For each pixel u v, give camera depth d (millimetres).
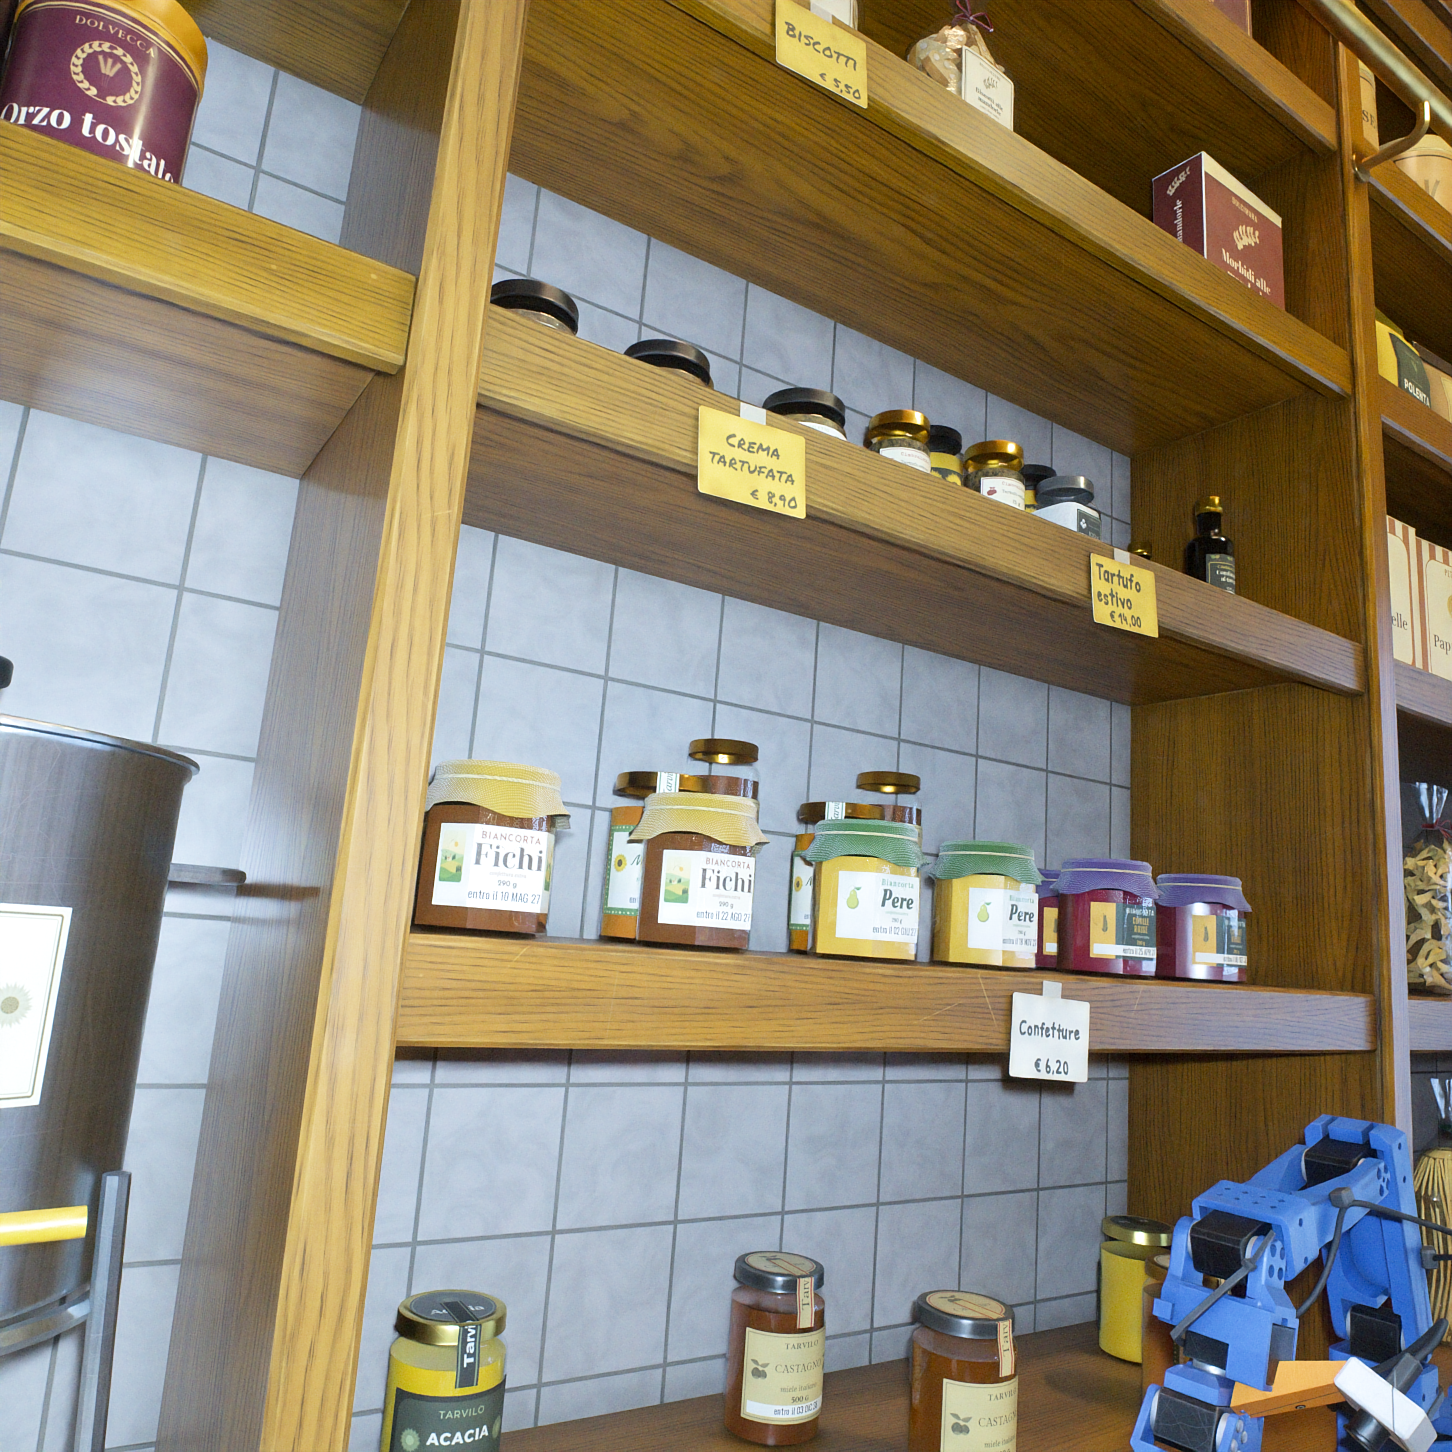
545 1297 767
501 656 808
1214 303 931
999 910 764
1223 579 984
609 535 802
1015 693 1110
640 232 923
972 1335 700
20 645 641
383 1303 708
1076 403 1151
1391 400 1095
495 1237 753
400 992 478
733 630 926
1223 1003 818
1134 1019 759
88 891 461
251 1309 484
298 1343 436
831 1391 851
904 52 1056
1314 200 1117
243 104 751
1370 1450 493
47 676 647
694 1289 832
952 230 889
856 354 1045
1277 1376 522
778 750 937
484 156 547
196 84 543
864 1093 943
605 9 697
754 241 924
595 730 843
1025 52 1043
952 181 832
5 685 517
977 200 851
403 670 493
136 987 496
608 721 851
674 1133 839
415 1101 735
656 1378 806
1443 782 1508
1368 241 1085
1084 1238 1071
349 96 789
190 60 533
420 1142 733
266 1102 523
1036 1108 1056
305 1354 436
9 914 431
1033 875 776
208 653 698
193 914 675
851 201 864
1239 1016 827
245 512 721
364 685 485
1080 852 1135
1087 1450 776
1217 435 1172
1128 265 877
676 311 934
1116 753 1187
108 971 472
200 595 699
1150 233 890
